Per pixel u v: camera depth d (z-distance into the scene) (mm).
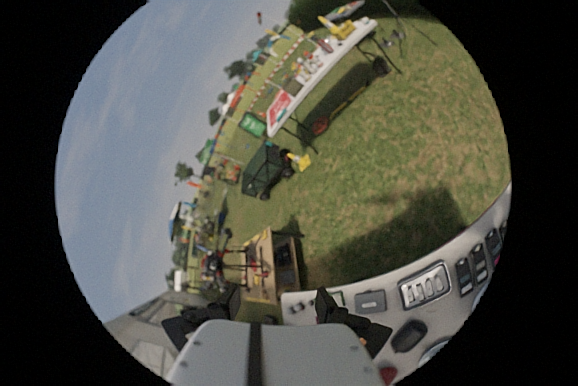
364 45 1595
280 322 1454
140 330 460
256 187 2516
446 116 609
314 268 1432
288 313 549
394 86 1111
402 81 1012
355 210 1280
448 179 600
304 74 1177
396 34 942
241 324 63
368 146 1332
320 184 1767
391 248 873
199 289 3288
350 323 70
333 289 476
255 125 3524
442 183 642
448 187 592
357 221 1214
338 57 960
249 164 2742
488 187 266
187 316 64
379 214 1048
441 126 664
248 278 1537
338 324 62
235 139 9528
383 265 871
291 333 57
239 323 64
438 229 596
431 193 713
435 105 698
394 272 321
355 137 1506
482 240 100
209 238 6535
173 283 3384
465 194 453
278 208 2413
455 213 504
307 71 1271
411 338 129
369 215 1141
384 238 941
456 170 534
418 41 673
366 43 1555
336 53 964
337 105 1906
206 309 81
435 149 716
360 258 1065
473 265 99
